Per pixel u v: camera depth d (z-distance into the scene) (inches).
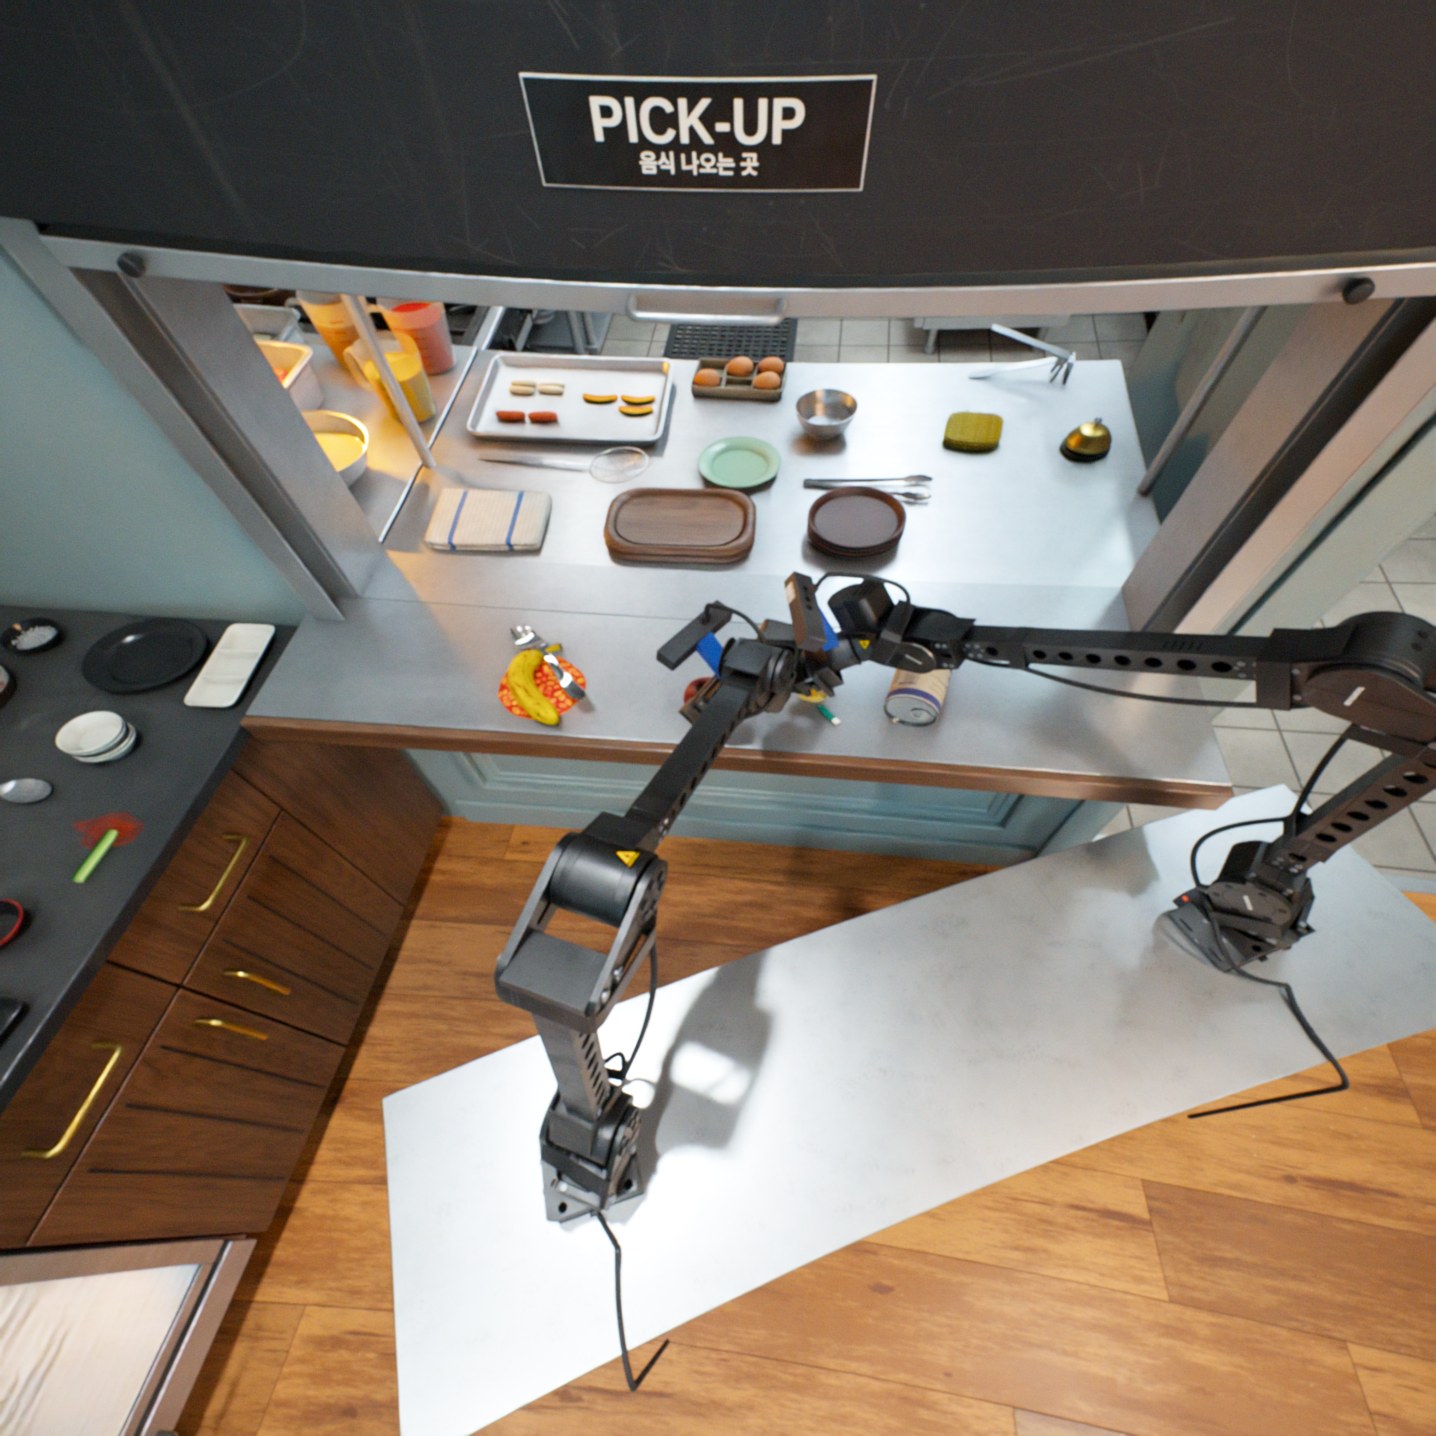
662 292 30.28
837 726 45.41
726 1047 40.83
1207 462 42.43
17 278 36.74
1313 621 48.00
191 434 39.71
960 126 25.24
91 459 45.15
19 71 27.58
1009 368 67.16
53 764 49.05
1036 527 57.35
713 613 40.96
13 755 49.53
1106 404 65.08
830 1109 39.17
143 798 47.45
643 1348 59.62
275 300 79.58
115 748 48.00
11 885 44.68
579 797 77.12
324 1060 64.83
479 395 67.37
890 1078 39.86
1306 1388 58.36
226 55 26.24
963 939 43.67
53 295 34.59
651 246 28.78
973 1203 63.58
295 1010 60.15
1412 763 29.69
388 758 68.59
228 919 52.03
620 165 26.83
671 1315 35.27
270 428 43.83
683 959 74.49
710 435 65.31
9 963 42.24
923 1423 57.31
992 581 54.43
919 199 26.82
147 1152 48.77
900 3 23.25
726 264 28.98
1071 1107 39.11
